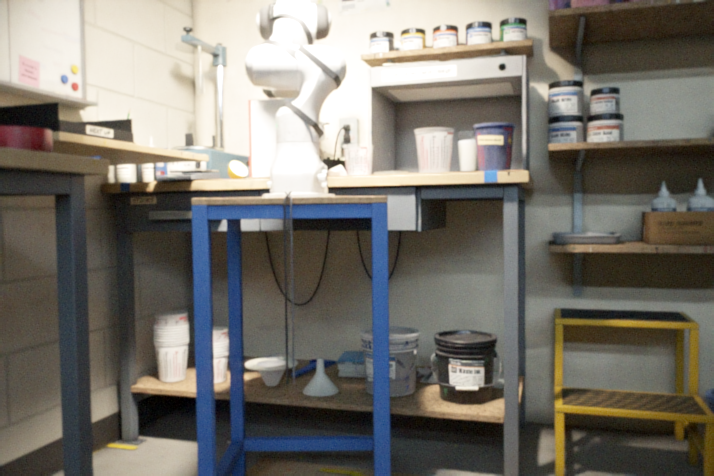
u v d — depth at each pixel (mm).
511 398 1798
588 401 1878
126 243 2158
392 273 2468
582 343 2291
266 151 2073
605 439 2170
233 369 1810
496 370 2385
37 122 1381
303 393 2067
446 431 2268
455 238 2409
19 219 1811
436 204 2116
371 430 2289
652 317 2039
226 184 1995
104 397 2157
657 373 2221
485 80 1994
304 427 2330
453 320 2425
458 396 1926
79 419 1224
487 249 2376
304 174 1502
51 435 1928
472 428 2296
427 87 2091
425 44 2289
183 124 2621
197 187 2026
